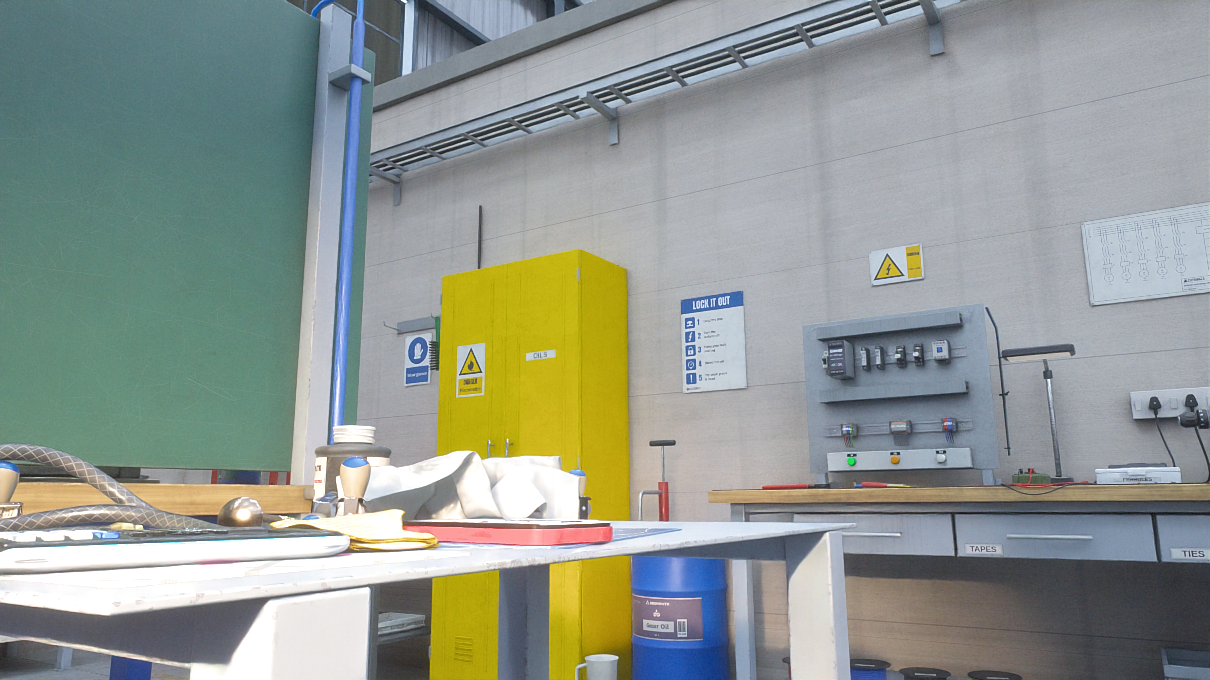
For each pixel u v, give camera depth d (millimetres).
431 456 4312
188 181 1120
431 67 4738
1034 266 2895
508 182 4323
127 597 317
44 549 401
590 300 3527
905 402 2862
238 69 1206
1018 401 2855
